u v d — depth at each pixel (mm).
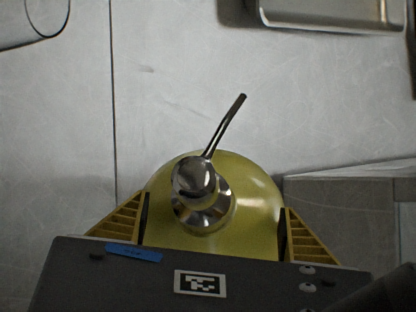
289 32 1179
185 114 1019
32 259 850
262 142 1132
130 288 427
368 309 315
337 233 1091
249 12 1098
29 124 848
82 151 899
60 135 877
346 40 1289
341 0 1276
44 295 415
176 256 457
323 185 1096
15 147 835
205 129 1046
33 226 851
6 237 826
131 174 952
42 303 410
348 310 320
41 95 859
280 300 432
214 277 443
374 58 1350
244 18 1104
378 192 1069
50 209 867
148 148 972
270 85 1146
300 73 1198
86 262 443
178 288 431
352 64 1301
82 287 424
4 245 825
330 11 1253
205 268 450
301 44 1200
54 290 419
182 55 1016
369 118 1338
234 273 448
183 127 1016
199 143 1038
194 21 1032
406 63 1429
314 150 1223
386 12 1363
